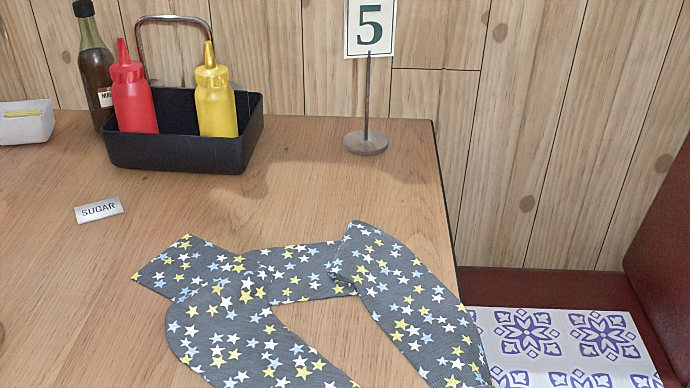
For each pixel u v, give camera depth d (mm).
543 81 929
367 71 826
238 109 832
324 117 968
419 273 659
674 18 861
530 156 1009
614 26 873
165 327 584
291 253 686
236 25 901
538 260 1142
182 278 650
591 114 958
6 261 673
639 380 897
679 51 889
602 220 1080
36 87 978
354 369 554
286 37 909
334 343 579
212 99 762
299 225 733
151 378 543
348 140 891
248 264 666
